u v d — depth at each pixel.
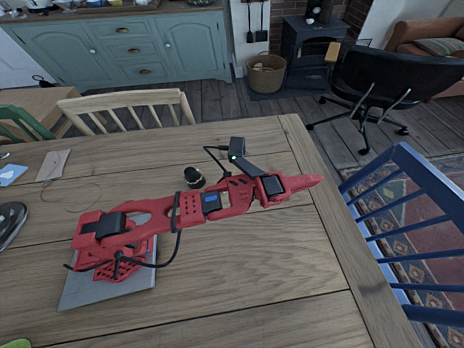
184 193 0.322
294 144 0.689
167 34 1.640
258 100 1.914
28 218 0.529
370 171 0.659
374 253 0.672
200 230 0.499
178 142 0.707
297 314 0.387
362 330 0.370
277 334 0.369
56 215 0.533
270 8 1.695
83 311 0.397
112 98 0.742
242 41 1.898
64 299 0.398
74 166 0.643
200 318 0.386
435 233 1.058
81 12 1.471
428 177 0.489
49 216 0.531
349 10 2.085
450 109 1.764
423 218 1.113
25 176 0.621
